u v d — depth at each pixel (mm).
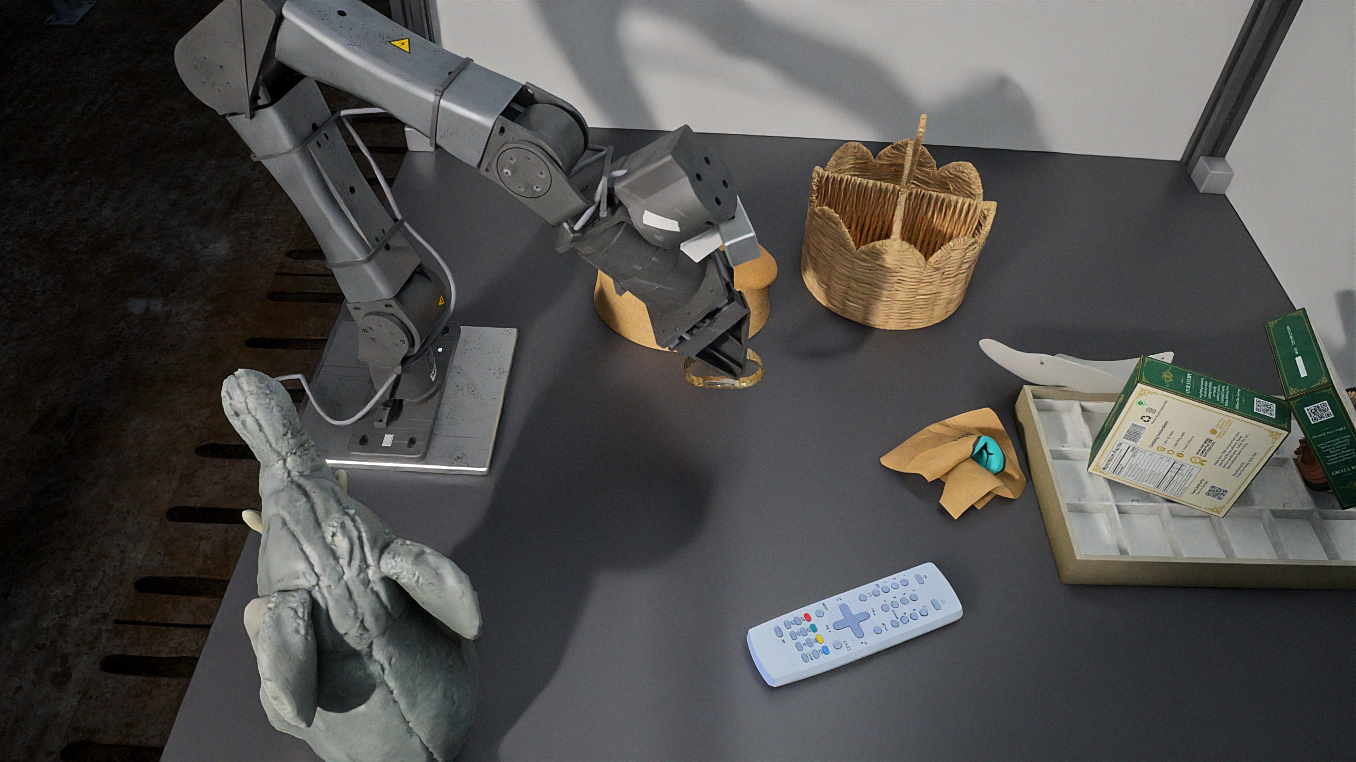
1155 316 1097
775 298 1095
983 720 751
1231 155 1267
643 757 722
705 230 692
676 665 776
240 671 758
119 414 2114
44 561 1841
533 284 1099
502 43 1246
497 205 1202
